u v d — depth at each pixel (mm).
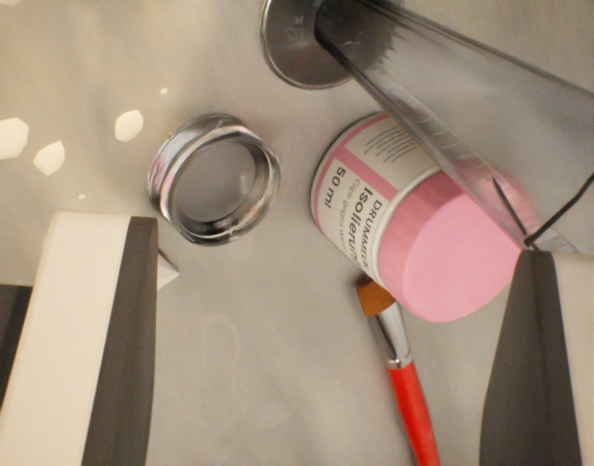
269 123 486
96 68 439
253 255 512
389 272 480
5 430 85
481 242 486
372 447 602
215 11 452
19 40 420
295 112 490
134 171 466
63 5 422
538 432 92
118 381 88
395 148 491
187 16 447
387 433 603
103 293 94
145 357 103
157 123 461
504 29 524
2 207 445
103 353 90
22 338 91
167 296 500
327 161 503
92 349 90
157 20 442
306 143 500
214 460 554
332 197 499
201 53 457
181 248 493
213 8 451
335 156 501
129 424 94
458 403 619
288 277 527
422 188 476
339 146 502
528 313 99
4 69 422
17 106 431
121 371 89
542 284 98
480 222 481
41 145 442
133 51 443
